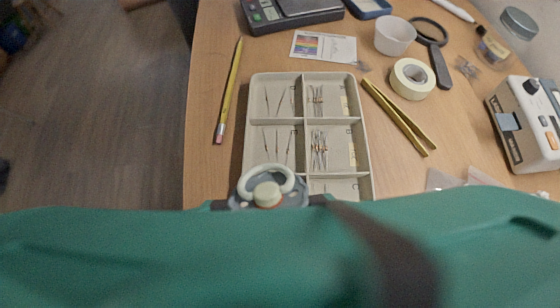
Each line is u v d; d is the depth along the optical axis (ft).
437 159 0.730
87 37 5.460
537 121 0.563
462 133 0.768
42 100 4.464
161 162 3.505
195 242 0.176
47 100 4.440
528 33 0.680
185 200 0.723
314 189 0.705
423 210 0.207
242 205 0.652
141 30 5.237
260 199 0.366
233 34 1.083
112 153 3.635
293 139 0.788
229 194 0.726
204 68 0.987
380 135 0.788
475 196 0.219
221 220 0.225
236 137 0.819
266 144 0.785
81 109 4.178
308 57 0.972
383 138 0.782
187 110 0.888
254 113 0.842
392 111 0.794
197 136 0.831
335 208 0.185
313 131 0.797
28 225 0.172
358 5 1.136
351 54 0.970
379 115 0.826
